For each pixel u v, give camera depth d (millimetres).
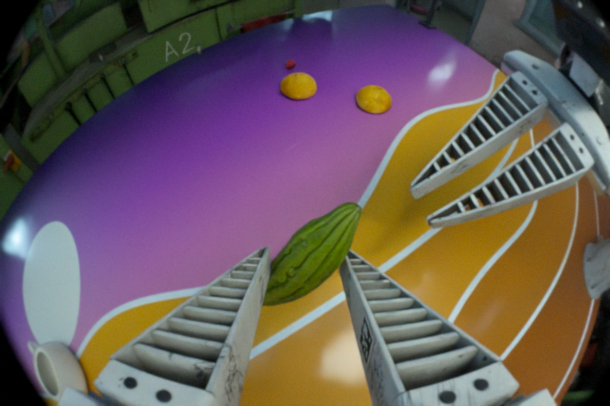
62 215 325
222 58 562
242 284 109
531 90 118
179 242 329
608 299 708
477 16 1457
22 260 250
